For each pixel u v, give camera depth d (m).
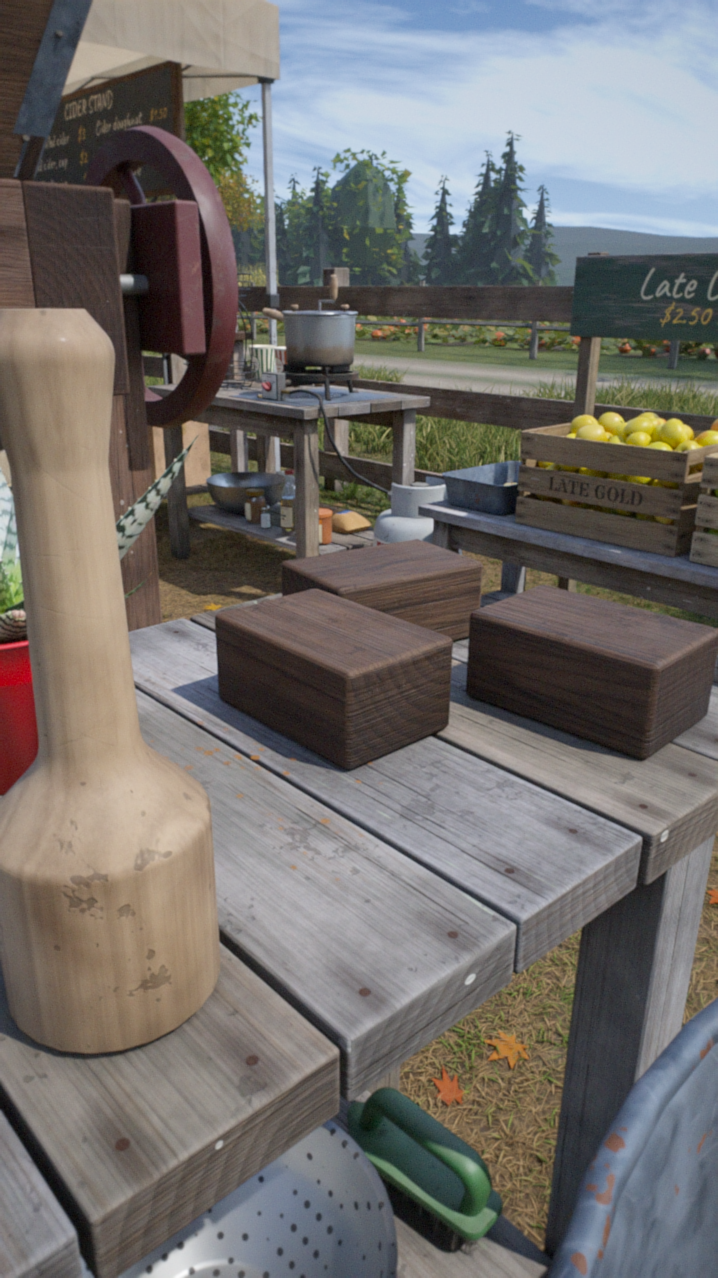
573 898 0.412
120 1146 0.282
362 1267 0.672
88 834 0.291
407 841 0.440
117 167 1.064
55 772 0.298
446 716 0.545
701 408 7.177
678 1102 0.307
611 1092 0.660
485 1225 0.739
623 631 0.540
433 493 2.930
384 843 0.446
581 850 0.433
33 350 0.247
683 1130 0.310
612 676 0.511
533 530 2.399
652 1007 0.619
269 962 0.359
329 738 0.504
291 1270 0.713
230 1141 0.292
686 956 0.636
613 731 0.520
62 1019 0.307
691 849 0.483
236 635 0.551
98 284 0.865
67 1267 0.258
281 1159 0.751
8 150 0.787
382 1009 0.336
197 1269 0.724
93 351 0.256
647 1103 0.293
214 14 3.387
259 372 3.710
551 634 0.536
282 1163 0.750
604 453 2.220
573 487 2.307
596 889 0.425
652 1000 0.615
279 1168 0.750
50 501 0.267
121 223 0.959
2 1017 0.332
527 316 3.798
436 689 0.531
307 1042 0.322
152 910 0.300
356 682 0.483
